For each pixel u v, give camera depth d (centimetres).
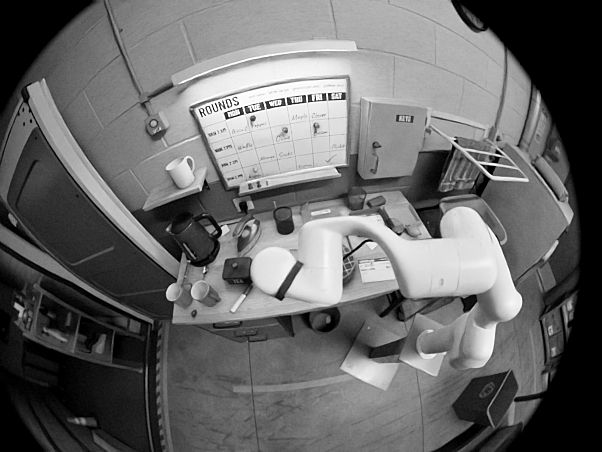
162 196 64.0
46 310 80.3
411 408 82.9
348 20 25.0
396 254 21.3
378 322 130.5
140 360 142.4
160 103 44.5
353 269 65.4
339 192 88.7
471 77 25.3
